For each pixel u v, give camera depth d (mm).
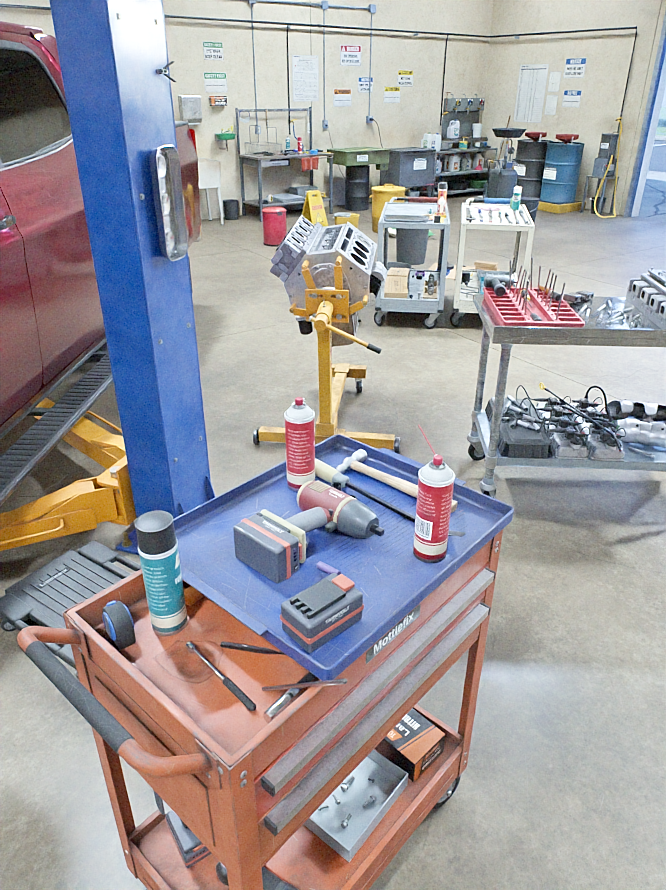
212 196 9815
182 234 2405
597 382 4502
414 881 1674
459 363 4798
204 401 4202
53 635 1098
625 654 2346
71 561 2636
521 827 1797
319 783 1076
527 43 10937
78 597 2460
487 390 4375
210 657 1157
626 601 2588
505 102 11600
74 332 3351
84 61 1999
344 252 3308
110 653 1086
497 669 2283
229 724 1036
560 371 4672
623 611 2538
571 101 10553
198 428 2813
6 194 2711
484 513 1440
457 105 11534
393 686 1244
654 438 3039
